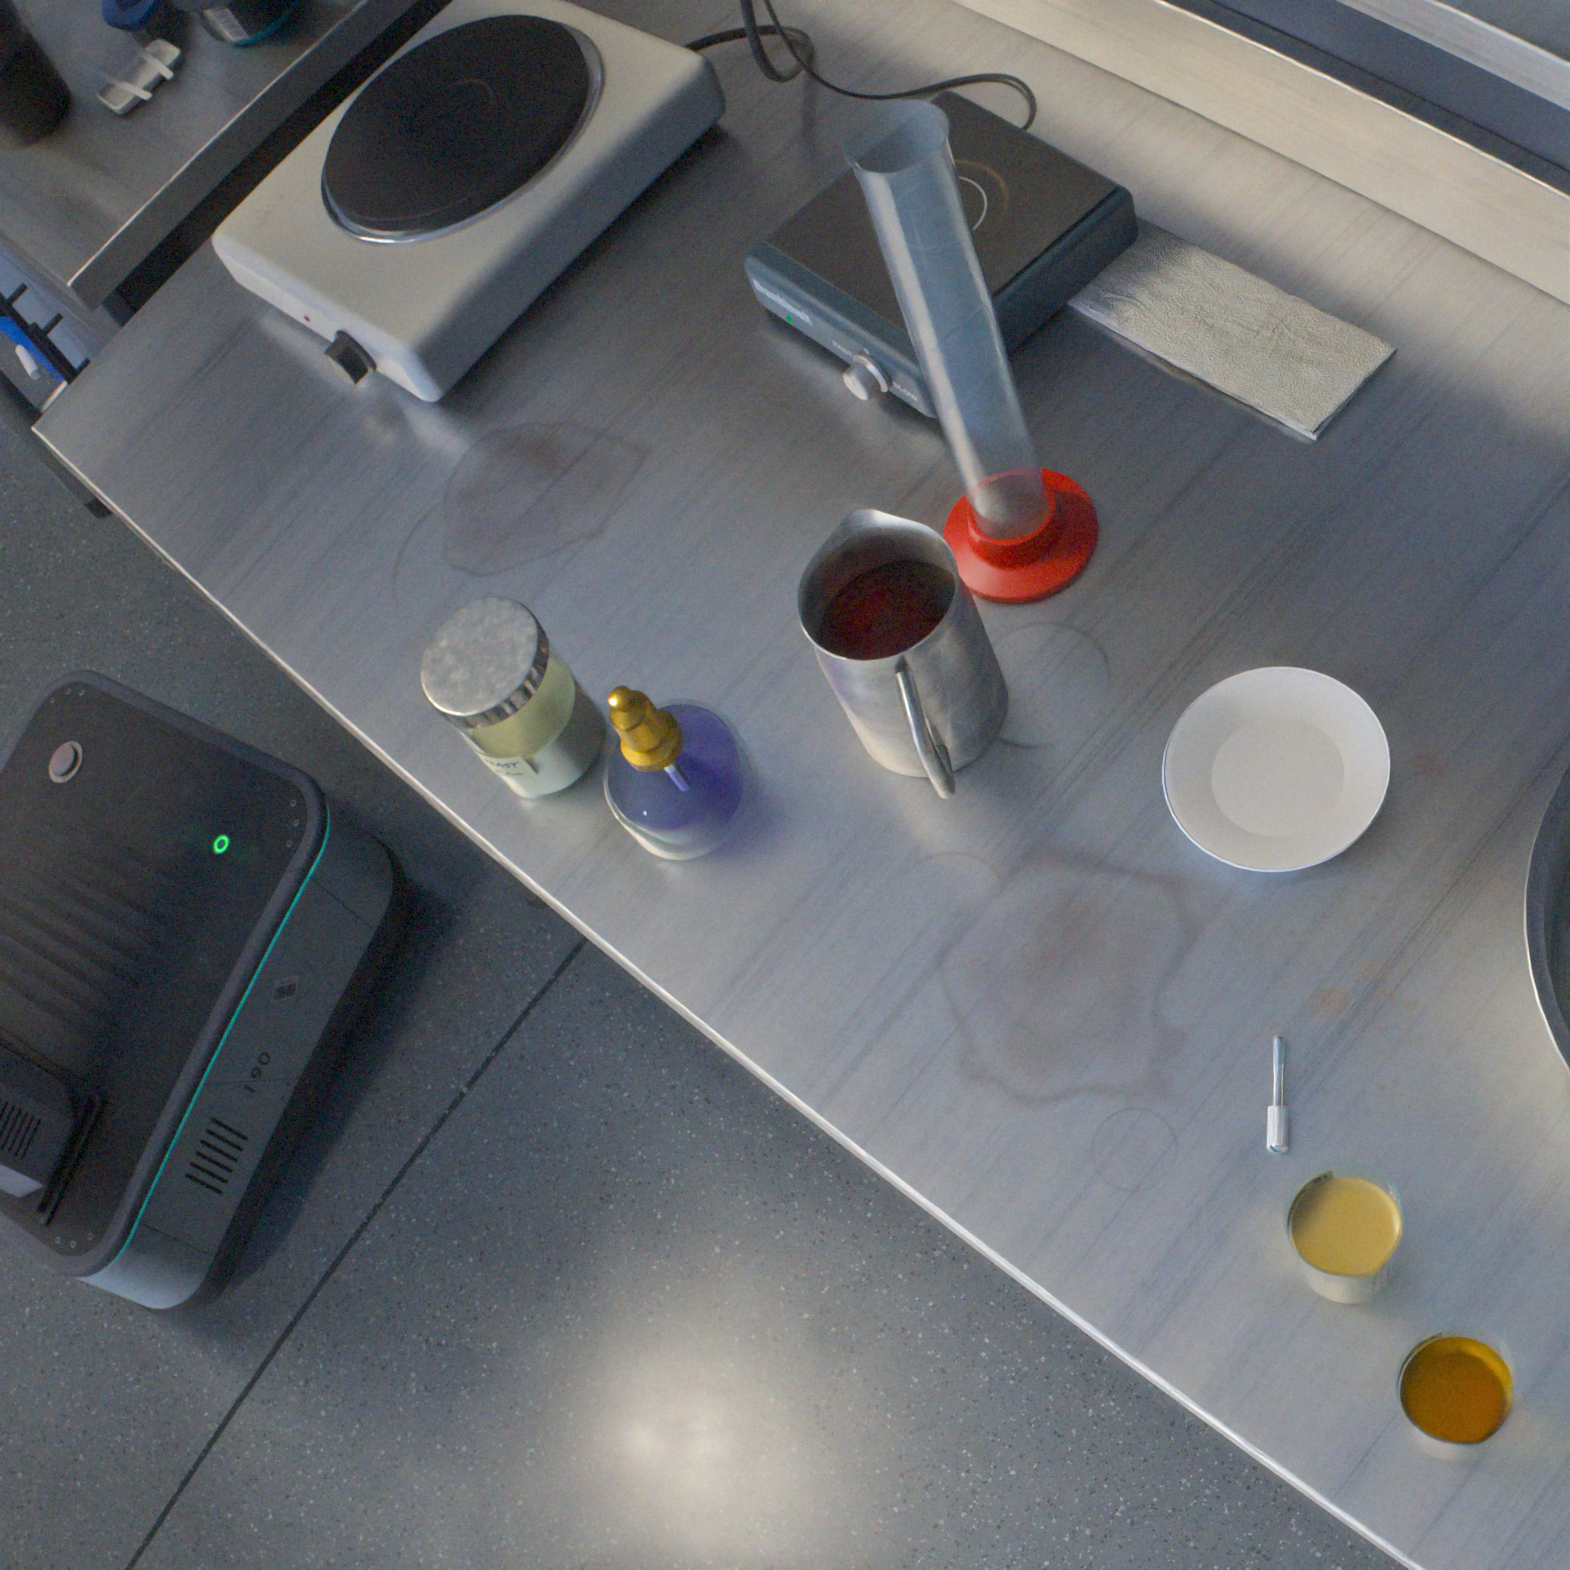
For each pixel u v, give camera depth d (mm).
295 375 1091
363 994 1871
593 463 1062
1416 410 1071
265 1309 1813
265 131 1218
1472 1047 957
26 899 1674
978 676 951
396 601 1035
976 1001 962
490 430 1072
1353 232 1111
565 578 1038
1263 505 1050
